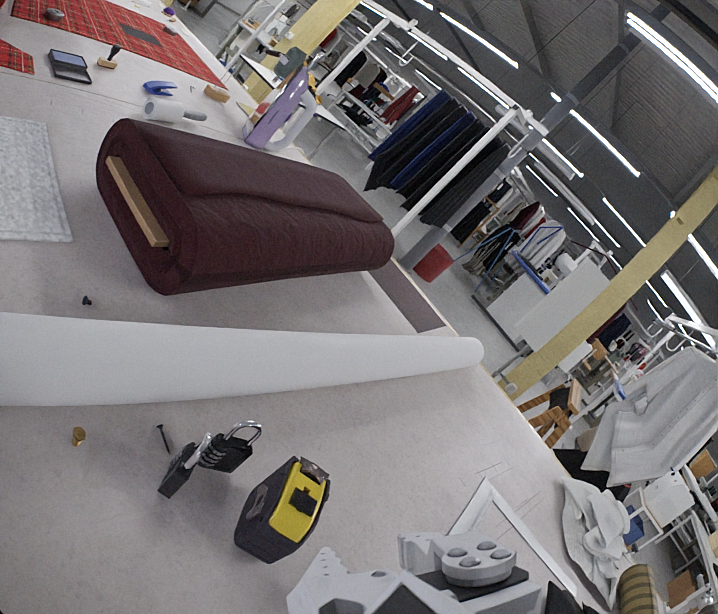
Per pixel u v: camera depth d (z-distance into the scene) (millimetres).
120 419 365
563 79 14358
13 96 500
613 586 741
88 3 1098
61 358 281
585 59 11034
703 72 1689
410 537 174
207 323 568
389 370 729
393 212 6630
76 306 407
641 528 3573
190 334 417
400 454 673
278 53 1393
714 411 1960
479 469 816
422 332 1126
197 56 1566
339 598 97
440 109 3794
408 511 579
